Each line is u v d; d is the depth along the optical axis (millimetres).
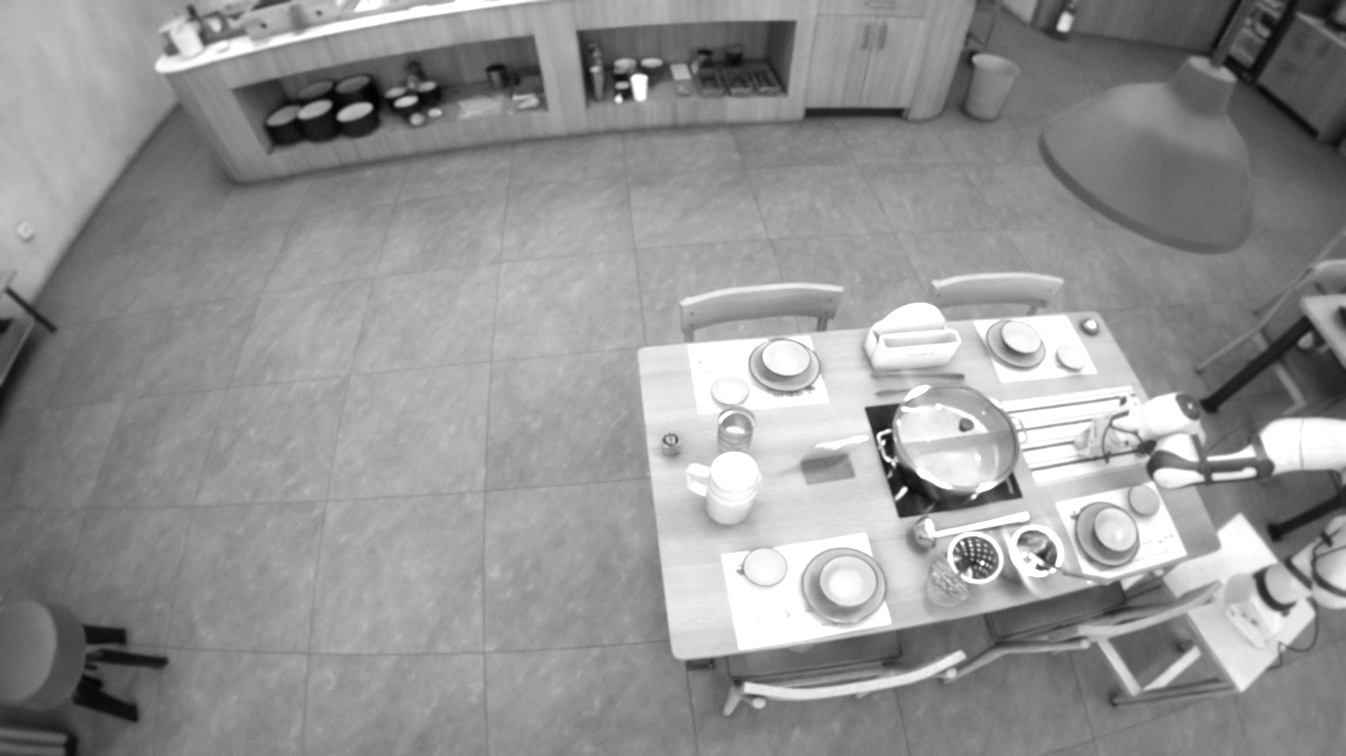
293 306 2631
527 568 1928
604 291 2629
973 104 3436
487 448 2190
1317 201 3205
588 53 3397
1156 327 2494
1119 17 4374
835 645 1364
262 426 2247
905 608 1150
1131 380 1463
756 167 3145
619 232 2850
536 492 2088
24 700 1130
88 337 2567
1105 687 1616
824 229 2851
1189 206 548
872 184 3065
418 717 1632
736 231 2843
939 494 1253
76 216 3076
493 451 2183
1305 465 874
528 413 2276
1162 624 1718
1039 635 1383
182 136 3732
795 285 1573
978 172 3155
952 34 2951
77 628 1356
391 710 1640
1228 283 2677
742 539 1250
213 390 2355
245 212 3089
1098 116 600
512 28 2732
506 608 1847
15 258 2592
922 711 1628
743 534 1256
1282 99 3948
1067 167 624
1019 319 1589
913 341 1459
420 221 2948
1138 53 4422
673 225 2873
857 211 2932
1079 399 1431
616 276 2681
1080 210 2984
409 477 2120
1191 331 2480
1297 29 3558
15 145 2519
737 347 1540
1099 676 1640
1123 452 1336
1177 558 1168
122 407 2304
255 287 2718
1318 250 2880
